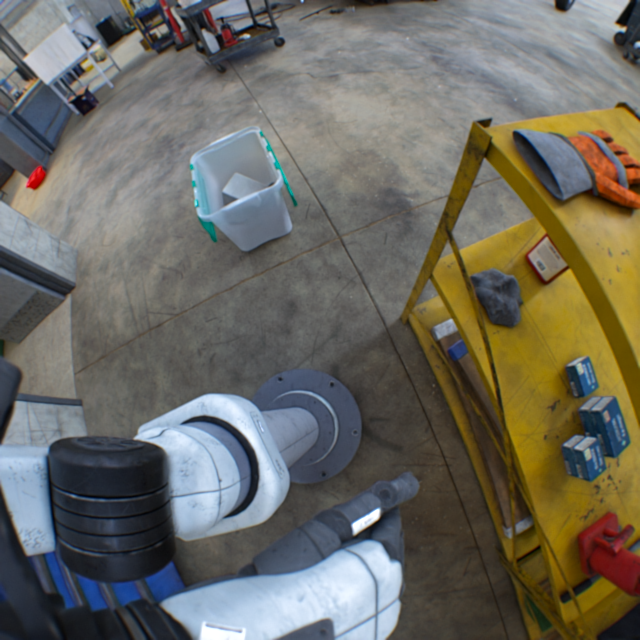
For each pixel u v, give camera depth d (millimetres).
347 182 1416
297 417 779
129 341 1388
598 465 369
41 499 127
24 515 110
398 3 2394
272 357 1215
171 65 2694
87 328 1488
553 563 378
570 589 284
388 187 1364
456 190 393
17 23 2518
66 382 1412
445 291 644
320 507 997
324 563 86
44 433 982
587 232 212
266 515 332
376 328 1172
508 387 551
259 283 1329
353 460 1035
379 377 1113
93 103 2854
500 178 1275
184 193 1633
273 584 73
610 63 1523
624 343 180
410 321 1043
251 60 2175
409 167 1384
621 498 375
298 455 665
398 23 2095
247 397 1184
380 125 1521
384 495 128
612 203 213
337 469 993
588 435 454
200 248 1461
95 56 4747
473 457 847
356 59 1858
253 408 435
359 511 117
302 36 2227
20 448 146
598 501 397
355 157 1463
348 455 1003
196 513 240
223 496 269
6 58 3046
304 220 1388
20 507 110
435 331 964
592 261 204
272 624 57
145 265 1516
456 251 488
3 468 110
